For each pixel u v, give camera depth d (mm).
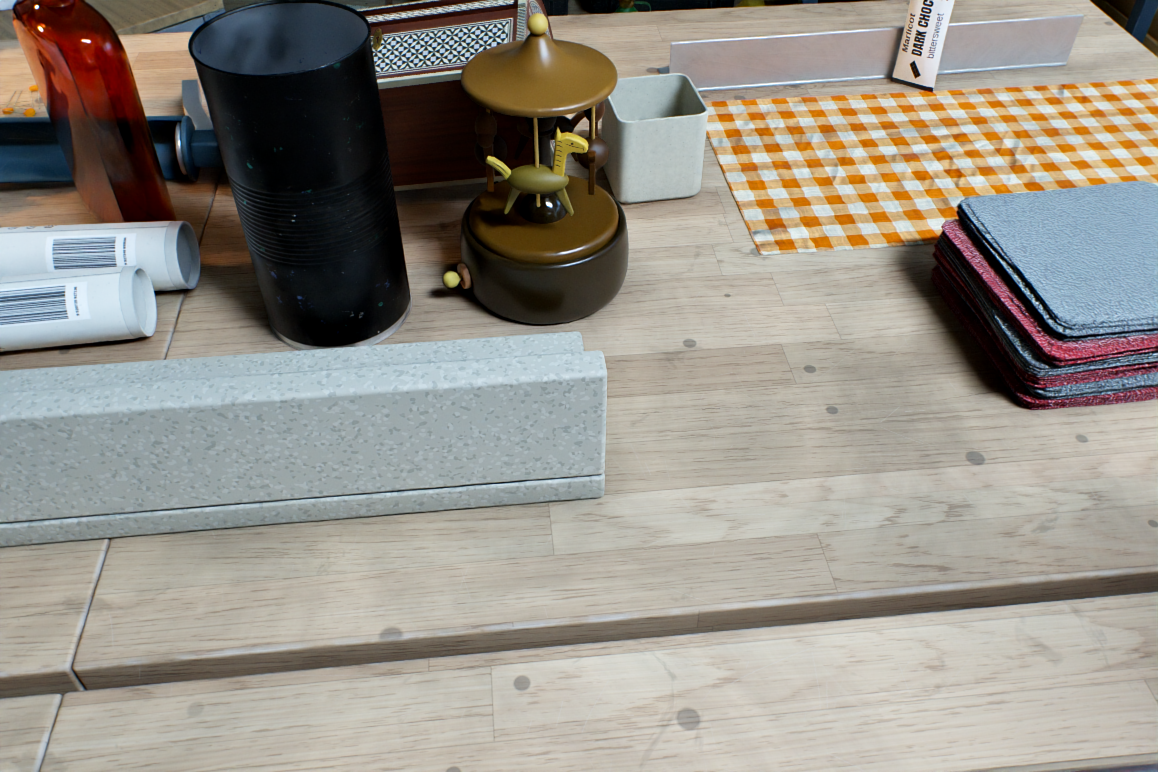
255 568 531
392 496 545
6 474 502
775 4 2773
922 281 713
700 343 664
